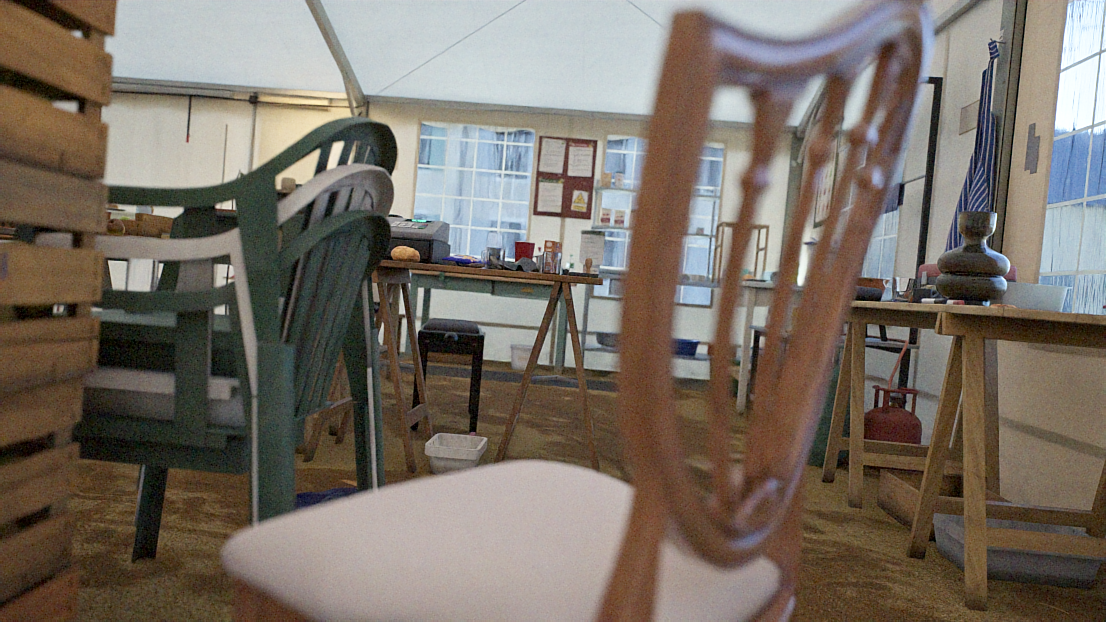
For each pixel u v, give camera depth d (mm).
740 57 515
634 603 587
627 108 7088
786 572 884
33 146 951
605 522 790
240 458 1412
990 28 3748
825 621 1853
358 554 717
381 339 7395
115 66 7263
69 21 1091
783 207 7143
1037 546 2033
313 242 1326
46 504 1064
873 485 3360
